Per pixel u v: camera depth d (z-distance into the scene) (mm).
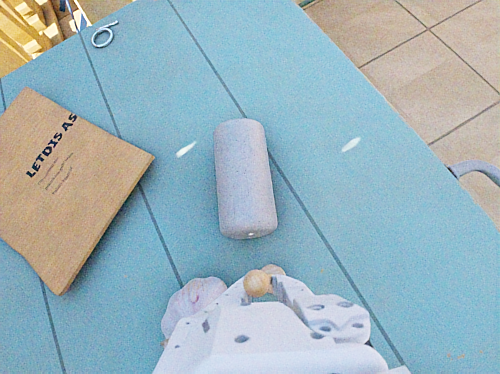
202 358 70
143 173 255
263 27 308
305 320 83
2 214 274
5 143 294
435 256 211
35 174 283
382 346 197
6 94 337
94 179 266
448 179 228
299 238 230
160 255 243
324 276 218
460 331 193
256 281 120
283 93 277
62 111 304
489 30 867
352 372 66
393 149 243
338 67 277
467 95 807
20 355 232
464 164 234
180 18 332
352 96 265
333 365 66
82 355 225
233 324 81
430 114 805
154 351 219
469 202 219
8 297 251
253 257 231
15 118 300
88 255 236
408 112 817
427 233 217
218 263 234
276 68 288
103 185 259
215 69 299
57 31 1121
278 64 289
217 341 73
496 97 792
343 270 218
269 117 270
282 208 240
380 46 904
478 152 750
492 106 788
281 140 261
